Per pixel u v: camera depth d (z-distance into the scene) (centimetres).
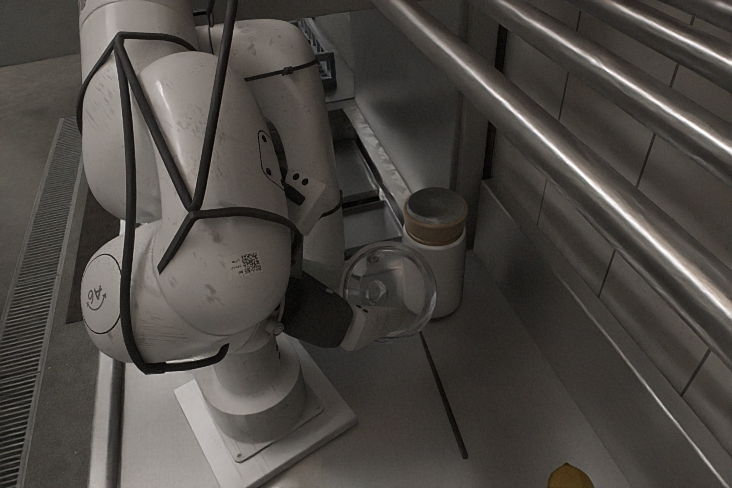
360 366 77.6
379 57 109.1
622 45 52.2
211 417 70.0
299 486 64.6
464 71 20.9
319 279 49.4
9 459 154.1
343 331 38.7
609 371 62.1
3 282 210.2
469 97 20.9
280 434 67.2
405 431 69.6
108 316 27.5
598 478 63.7
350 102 139.5
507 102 18.6
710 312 11.5
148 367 29.6
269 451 66.6
